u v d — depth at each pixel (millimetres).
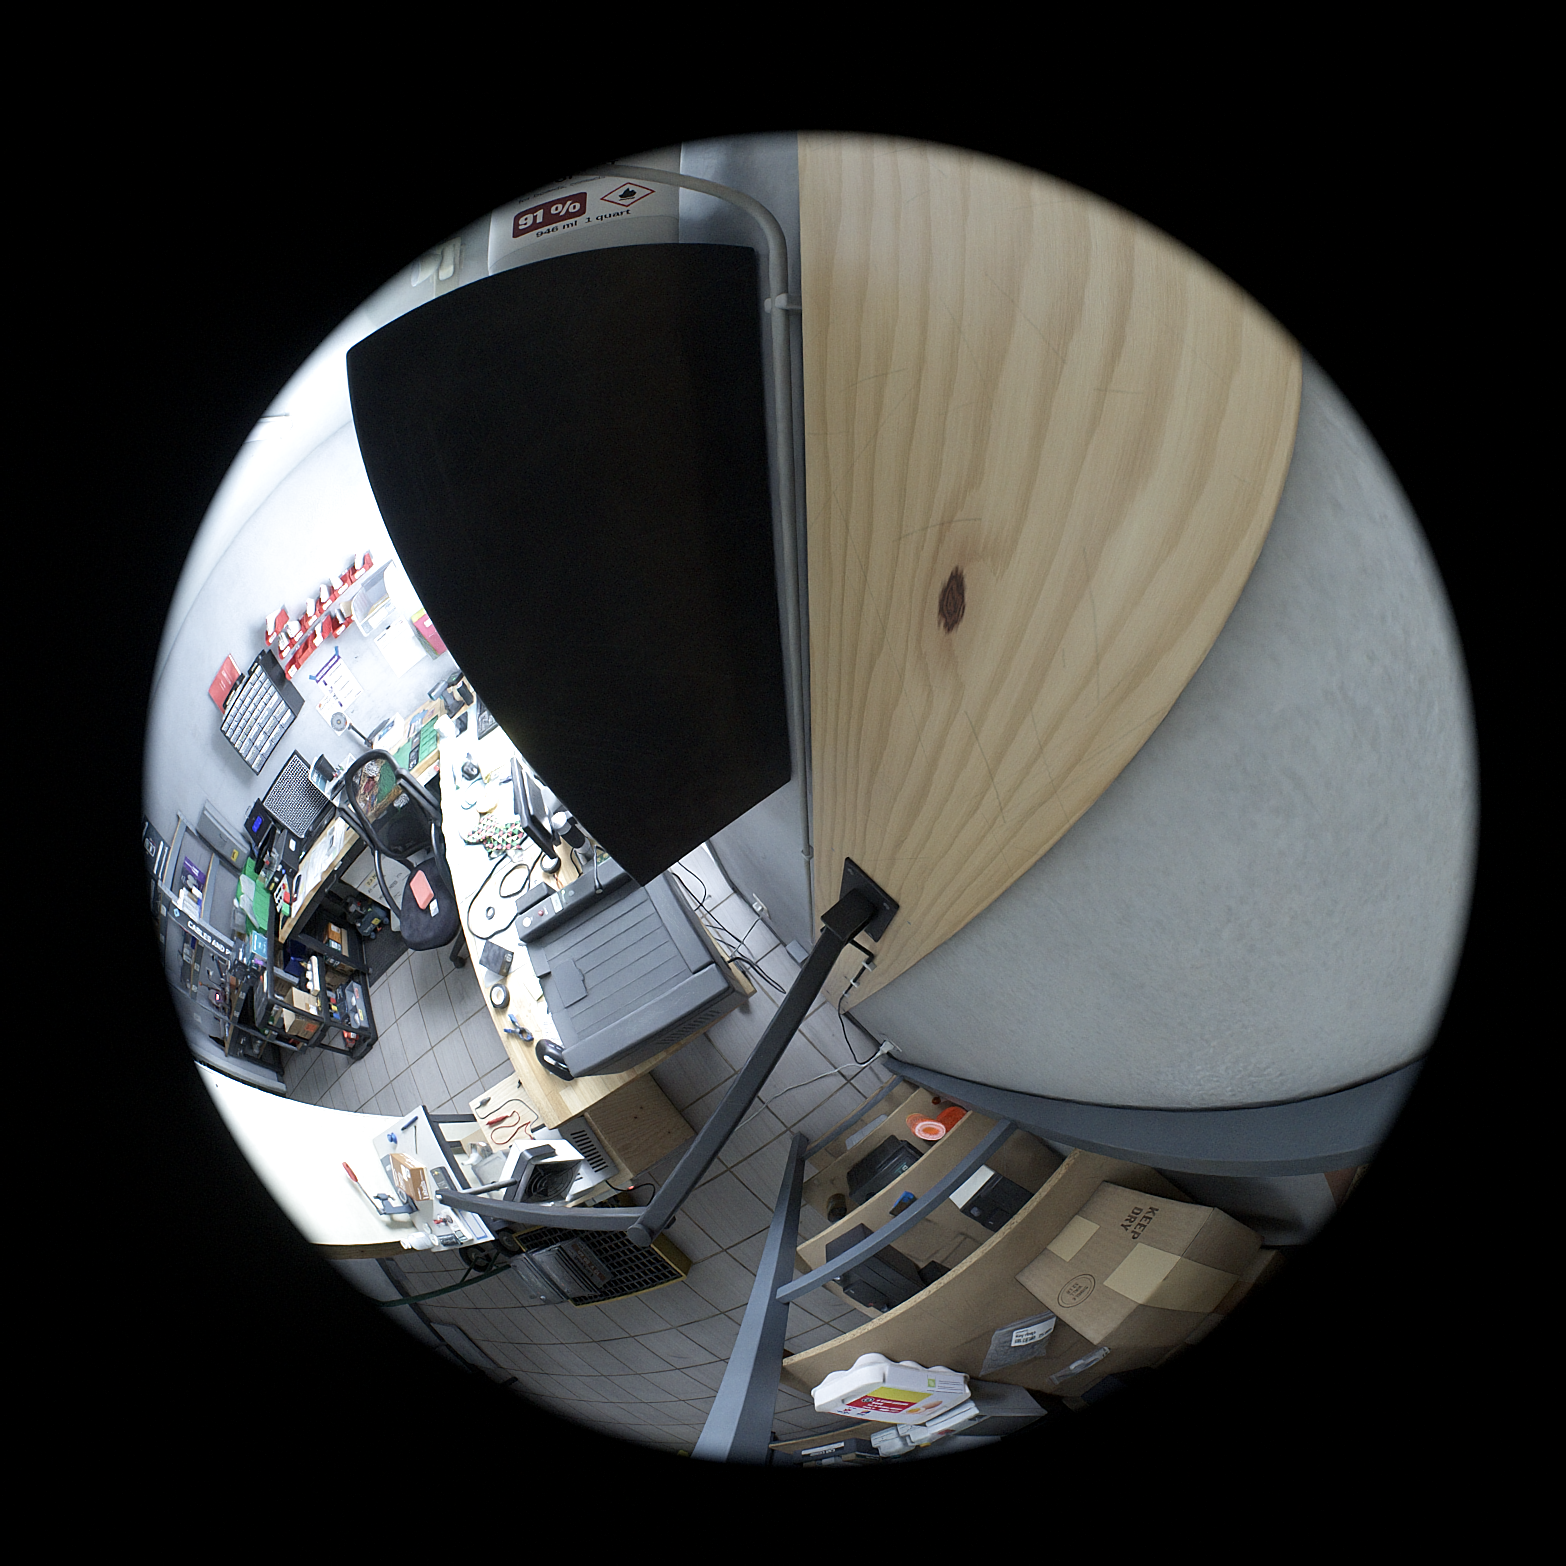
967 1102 484
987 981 293
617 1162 615
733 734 271
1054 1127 258
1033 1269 132
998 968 266
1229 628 56
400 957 1328
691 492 135
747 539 173
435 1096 932
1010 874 170
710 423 113
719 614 196
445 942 1038
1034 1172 409
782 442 117
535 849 887
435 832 1063
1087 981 184
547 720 162
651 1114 961
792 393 107
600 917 635
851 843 302
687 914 644
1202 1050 114
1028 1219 185
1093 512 60
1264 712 56
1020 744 126
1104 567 68
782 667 265
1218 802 82
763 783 339
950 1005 403
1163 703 74
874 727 192
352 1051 830
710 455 126
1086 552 69
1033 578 86
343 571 610
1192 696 77
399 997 1191
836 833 314
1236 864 81
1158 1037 145
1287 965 62
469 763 1027
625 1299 501
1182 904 109
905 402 72
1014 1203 308
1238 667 58
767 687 263
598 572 134
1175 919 115
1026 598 92
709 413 109
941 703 147
